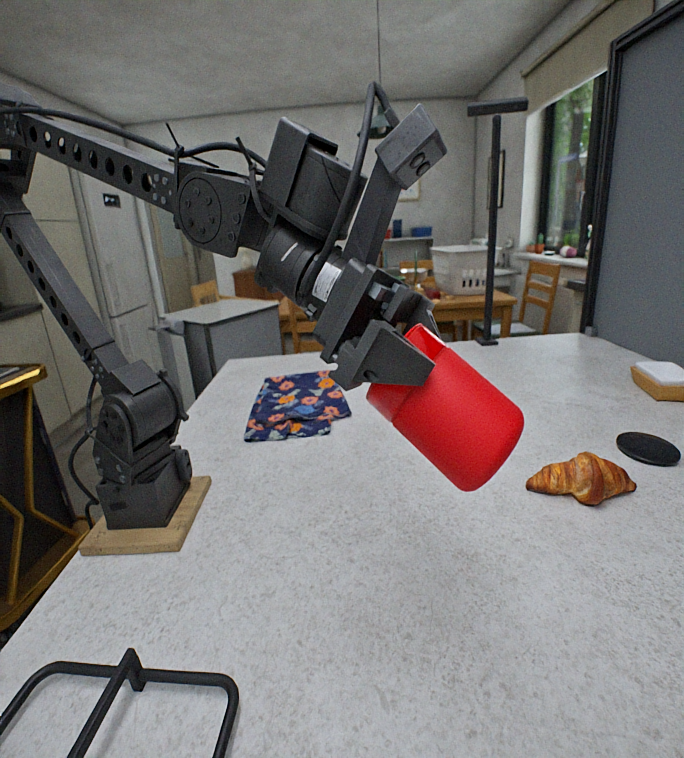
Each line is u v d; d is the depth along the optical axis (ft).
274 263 0.967
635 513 1.559
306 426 2.498
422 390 0.819
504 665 1.054
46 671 1.039
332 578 1.391
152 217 15.416
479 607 1.235
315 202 0.874
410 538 1.551
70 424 8.671
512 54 10.379
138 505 1.581
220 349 5.224
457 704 0.972
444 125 14.170
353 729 0.937
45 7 6.614
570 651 1.069
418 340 0.855
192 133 14.128
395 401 0.850
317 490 1.889
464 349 3.837
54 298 1.551
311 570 1.432
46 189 7.946
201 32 8.228
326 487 1.907
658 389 2.431
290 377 3.218
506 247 12.273
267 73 10.786
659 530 1.457
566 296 8.456
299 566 1.453
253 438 2.406
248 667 1.101
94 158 1.293
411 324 1.047
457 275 7.770
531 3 7.828
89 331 1.500
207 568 1.464
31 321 7.443
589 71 7.341
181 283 17.810
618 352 3.448
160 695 1.031
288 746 0.908
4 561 3.899
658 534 1.439
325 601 1.302
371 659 1.104
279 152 0.869
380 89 0.844
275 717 0.972
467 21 8.541
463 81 12.356
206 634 1.205
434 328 1.023
